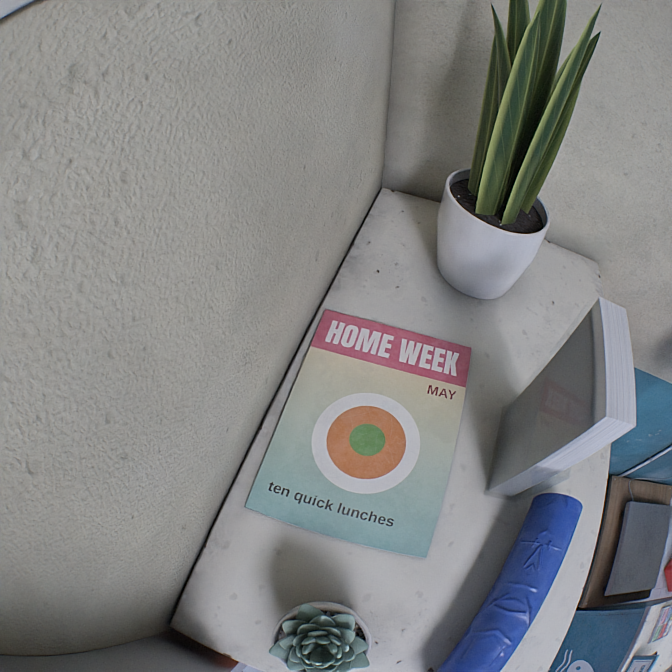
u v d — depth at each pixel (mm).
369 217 593
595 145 405
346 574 307
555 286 518
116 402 167
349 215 507
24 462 104
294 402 410
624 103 313
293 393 416
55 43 57
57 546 121
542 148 307
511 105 280
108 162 115
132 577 198
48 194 93
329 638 202
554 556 247
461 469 368
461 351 446
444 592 289
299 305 421
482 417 402
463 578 297
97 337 143
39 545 107
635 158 374
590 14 221
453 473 366
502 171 358
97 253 129
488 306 492
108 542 169
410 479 360
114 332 154
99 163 111
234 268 253
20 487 100
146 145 132
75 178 102
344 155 399
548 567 241
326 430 392
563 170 475
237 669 262
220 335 264
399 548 318
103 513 164
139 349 177
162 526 238
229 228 229
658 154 337
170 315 197
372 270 526
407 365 436
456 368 433
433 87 463
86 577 144
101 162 112
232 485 374
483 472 364
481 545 317
